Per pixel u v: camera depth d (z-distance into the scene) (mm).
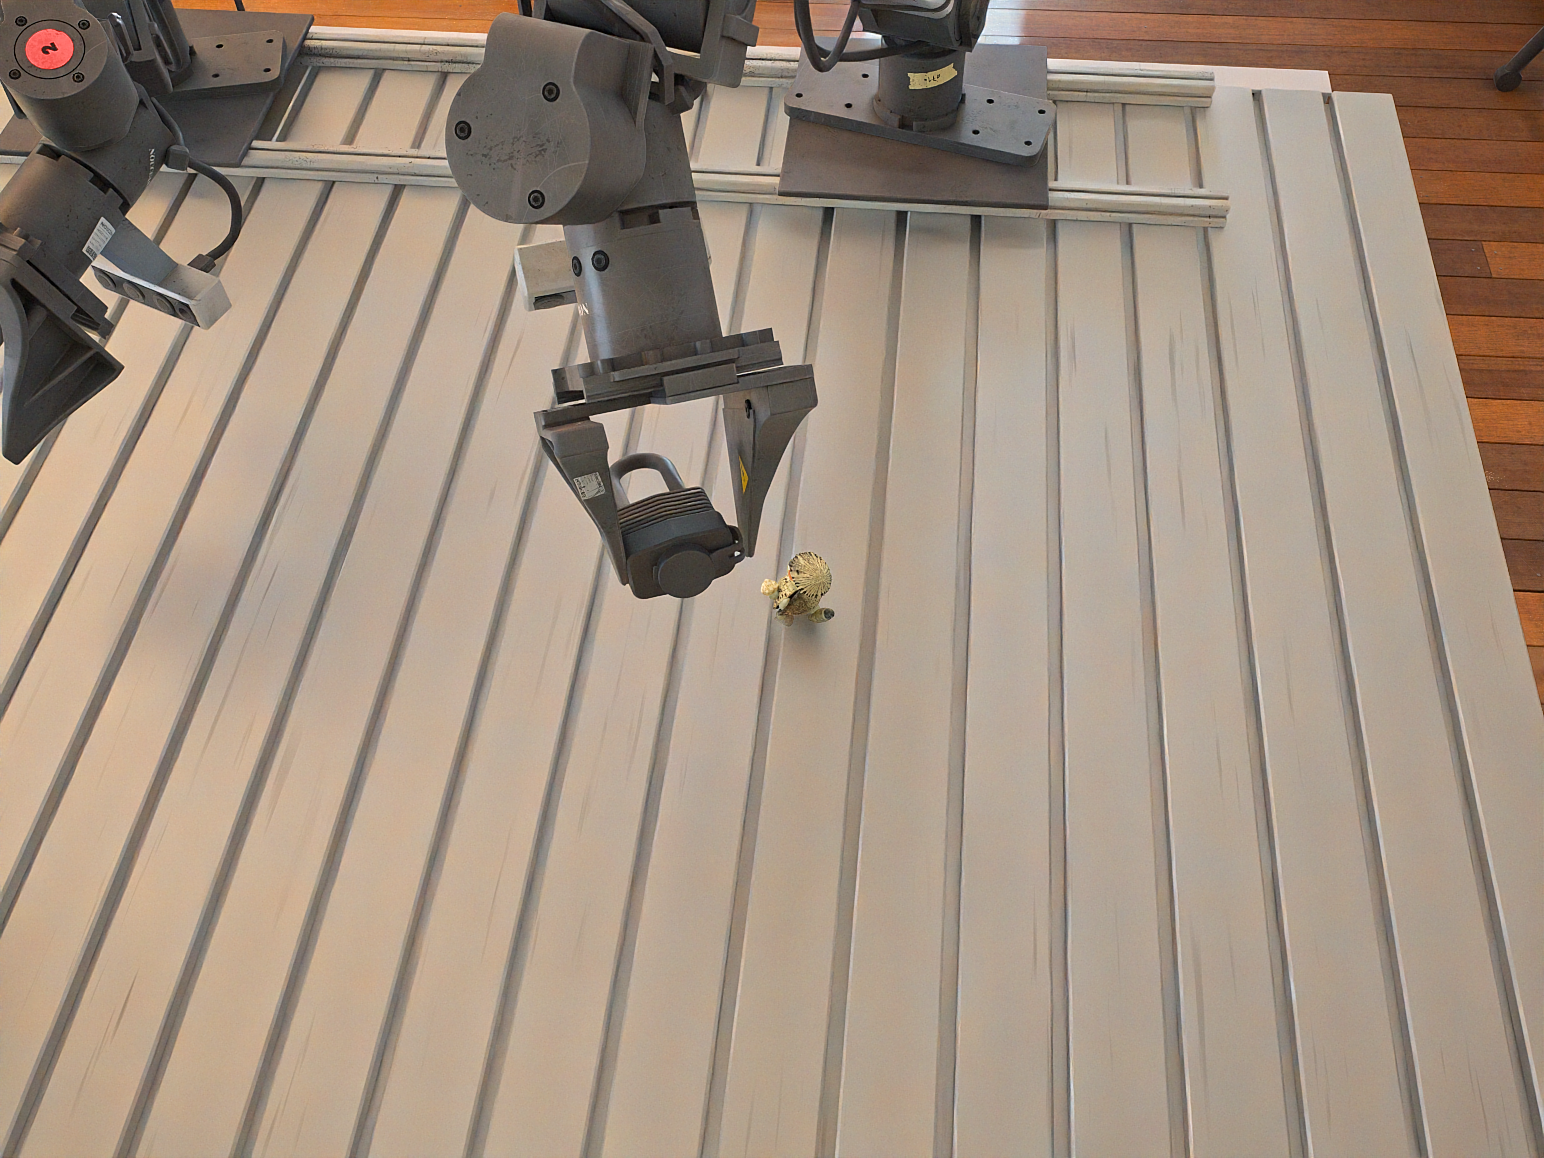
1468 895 749
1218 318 1007
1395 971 733
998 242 1057
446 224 1080
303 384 984
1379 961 729
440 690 836
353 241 1071
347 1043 714
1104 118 1141
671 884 761
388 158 1096
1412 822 774
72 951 745
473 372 988
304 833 783
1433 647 854
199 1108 697
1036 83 1127
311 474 936
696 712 824
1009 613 860
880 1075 700
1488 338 2054
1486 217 2208
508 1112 693
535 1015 721
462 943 744
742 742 811
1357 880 755
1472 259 2152
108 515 919
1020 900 752
